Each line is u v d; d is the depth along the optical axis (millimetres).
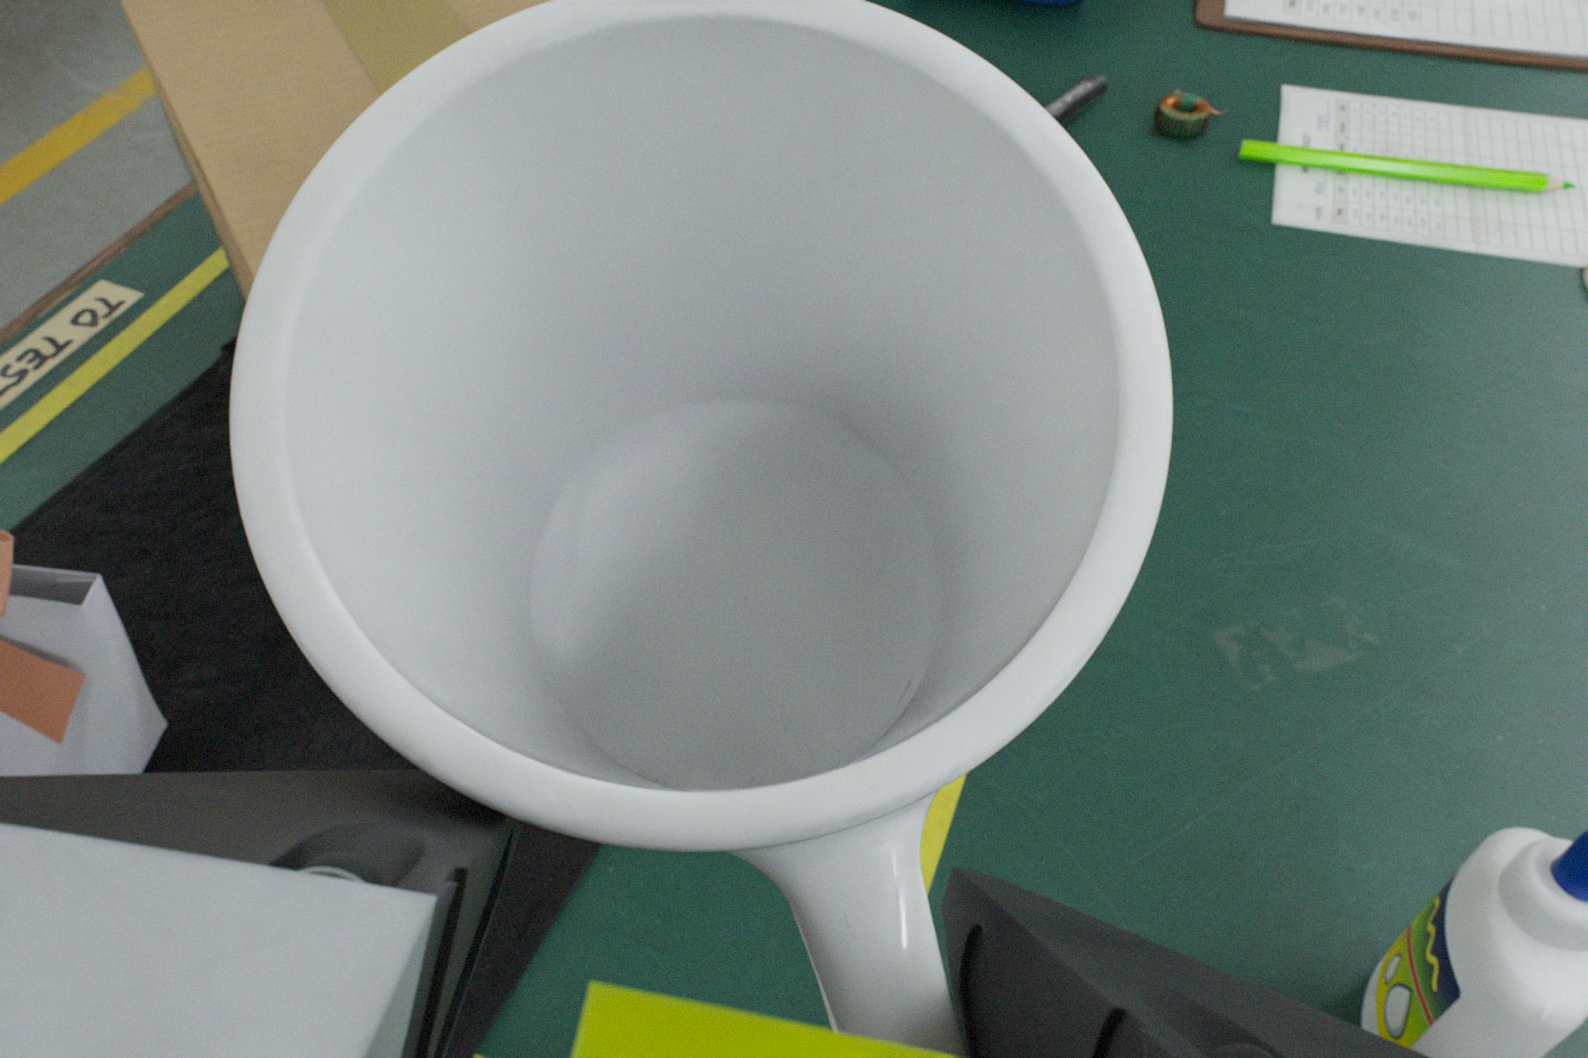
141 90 2145
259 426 117
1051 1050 106
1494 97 850
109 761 432
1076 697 541
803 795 109
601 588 201
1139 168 794
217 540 573
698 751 194
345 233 126
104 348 654
